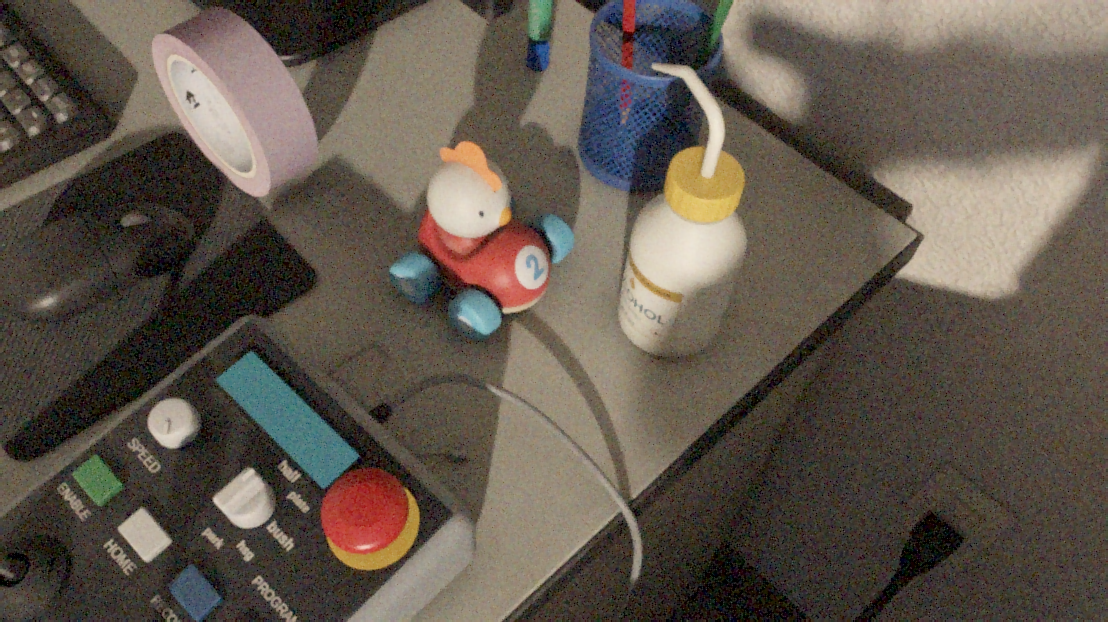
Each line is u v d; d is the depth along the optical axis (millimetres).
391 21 708
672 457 506
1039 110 539
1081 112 522
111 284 520
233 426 443
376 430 444
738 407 528
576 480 495
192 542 415
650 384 532
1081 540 706
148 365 517
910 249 605
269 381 454
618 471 499
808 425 885
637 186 612
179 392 453
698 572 1041
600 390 528
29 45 640
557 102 665
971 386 701
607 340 548
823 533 973
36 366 513
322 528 417
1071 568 730
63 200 583
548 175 623
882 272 592
